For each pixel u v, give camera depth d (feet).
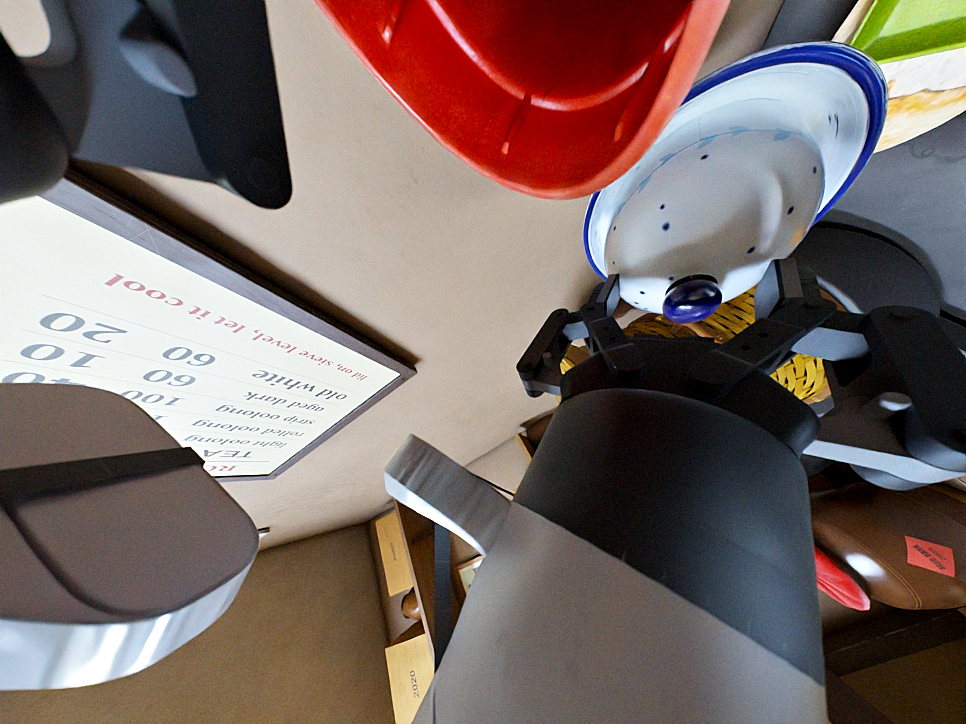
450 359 1.673
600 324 0.366
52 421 0.170
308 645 3.504
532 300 1.531
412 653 3.464
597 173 0.280
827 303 0.251
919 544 1.784
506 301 1.432
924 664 2.172
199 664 2.604
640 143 0.208
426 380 1.755
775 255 0.333
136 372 0.772
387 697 3.946
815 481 2.909
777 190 0.289
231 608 3.065
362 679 3.809
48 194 0.428
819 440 0.199
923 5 0.444
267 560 3.681
